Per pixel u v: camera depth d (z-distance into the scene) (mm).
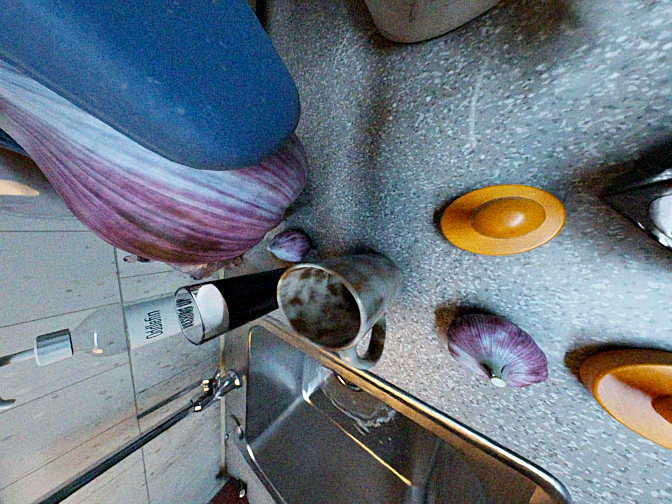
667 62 95
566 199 119
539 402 136
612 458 119
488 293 146
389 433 404
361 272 128
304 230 254
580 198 115
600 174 110
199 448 462
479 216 97
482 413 157
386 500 367
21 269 217
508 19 125
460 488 212
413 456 378
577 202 116
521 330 124
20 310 223
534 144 124
